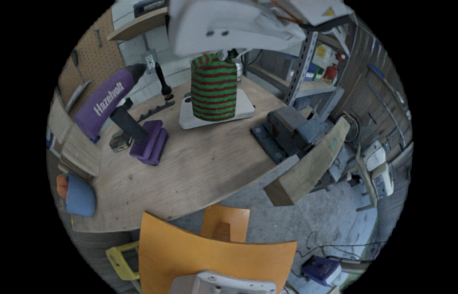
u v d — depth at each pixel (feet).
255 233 2.638
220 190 0.729
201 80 0.541
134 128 0.558
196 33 0.176
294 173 0.364
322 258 1.189
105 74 0.556
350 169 2.742
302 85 1.413
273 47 0.391
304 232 2.401
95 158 0.701
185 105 1.103
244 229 2.704
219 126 1.048
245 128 1.033
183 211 0.635
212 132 1.008
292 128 0.661
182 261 0.355
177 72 1.464
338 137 0.464
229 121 1.084
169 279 0.230
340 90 2.376
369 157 1.787
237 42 0.293
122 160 0.830
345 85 3.143
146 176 0.759
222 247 0.438
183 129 1.037
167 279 0.225
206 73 0.495
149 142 0.688
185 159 0.859
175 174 0.786
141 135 0.642
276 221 2.805
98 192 0.553
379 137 1.690
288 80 1.412
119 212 0.522
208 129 1.029
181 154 0.884
